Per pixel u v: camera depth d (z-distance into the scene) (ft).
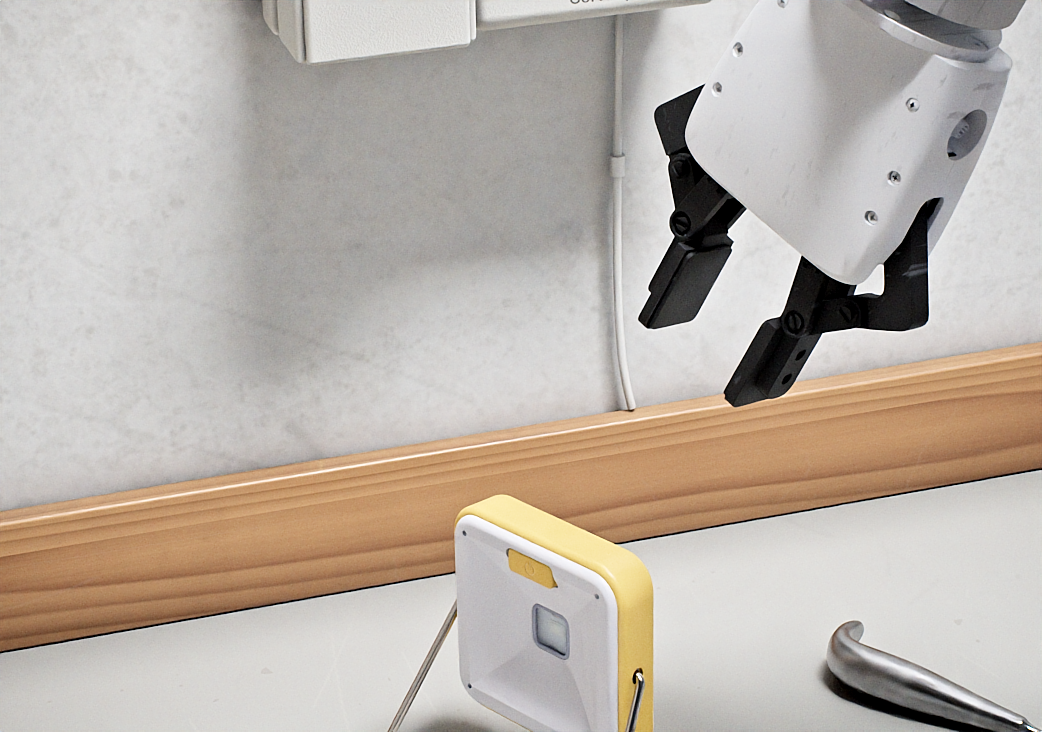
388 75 4.118
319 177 4.155
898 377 4.574
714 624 4.314
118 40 3.967
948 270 4.575
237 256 4.169
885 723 4.055
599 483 4.480
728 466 4.543
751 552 4.514
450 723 4.078
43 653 4.276
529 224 4.298
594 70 4.219
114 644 4.296
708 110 3.420
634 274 4.394
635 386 4.484
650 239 4.376
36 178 4.018
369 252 4.234
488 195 4.255
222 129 4.074
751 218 4.416
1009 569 4.448
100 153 4.032
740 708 4.099
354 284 4.250
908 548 4.515
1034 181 4.552
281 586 4.379
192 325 4.195
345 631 4.317
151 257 4.127
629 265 4.384
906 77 3.220
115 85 3.994
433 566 4.450
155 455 4.270
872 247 3.299
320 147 4.135
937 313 4.605
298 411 4.314
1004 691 4.126
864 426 4.593
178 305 4.174
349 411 4.342
